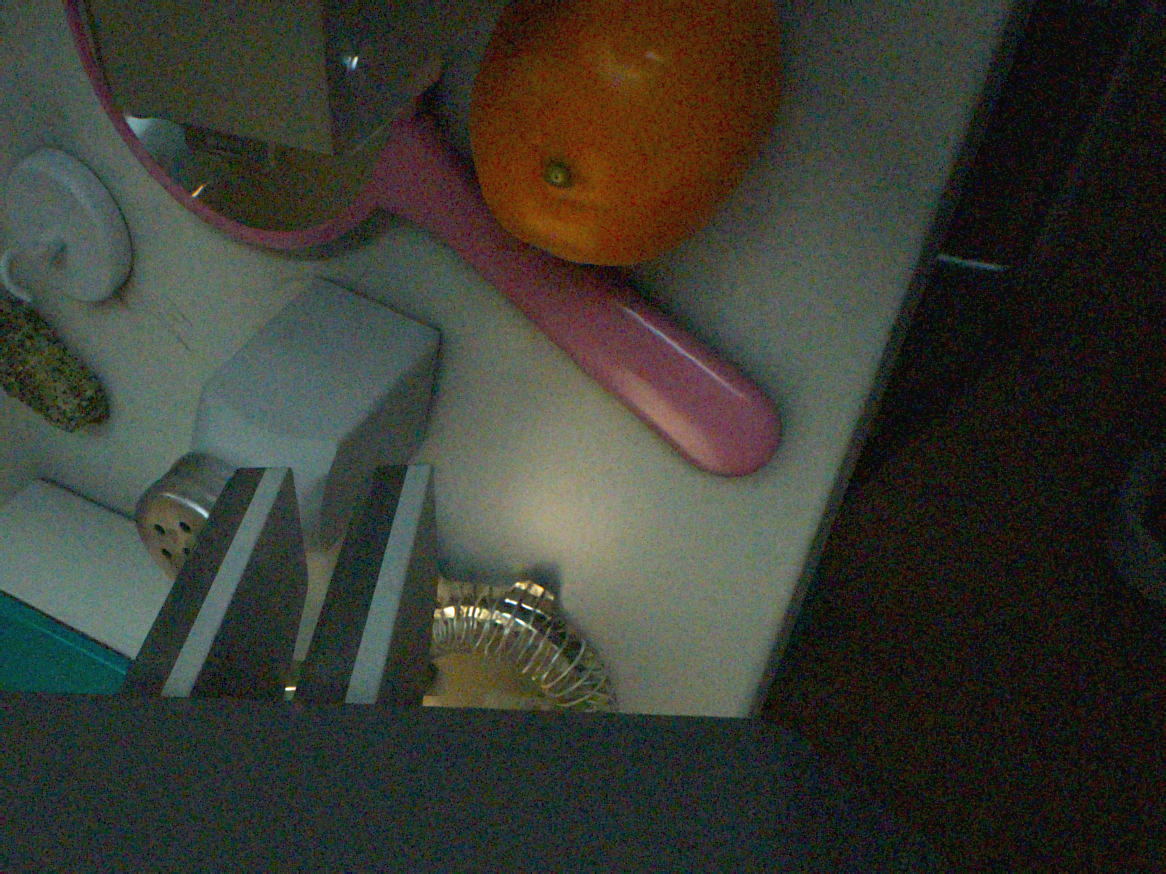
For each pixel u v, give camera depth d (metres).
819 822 0.077
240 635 0.126
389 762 0.084
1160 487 0.819
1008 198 0.578
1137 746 1.166
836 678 1.339
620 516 0.331
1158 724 1.133
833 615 1.274
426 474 0.138
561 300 0.277
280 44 0.143
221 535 0.133
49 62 0.334
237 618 0.124
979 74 0.205
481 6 0.165
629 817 0.077
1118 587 1.055
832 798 0.080
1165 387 0.911
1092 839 1.288
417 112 0.265
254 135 0.156
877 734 1.365
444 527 0.381
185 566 0.130
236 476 0.144
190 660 0.114
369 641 0.112
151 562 0.479
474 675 0.418
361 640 0.112
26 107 0.353
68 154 0.356
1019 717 1.226
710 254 0.258
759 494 0.297
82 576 0.478
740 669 0.348
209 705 0.091
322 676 0.109
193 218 0.345
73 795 0.087
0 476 0.547
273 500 0.138
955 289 0.544
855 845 0.079
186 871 0.080
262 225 0.318
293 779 0.084
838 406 0.266
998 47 0.202
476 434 0.341
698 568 0.328
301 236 0.310
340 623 0.115
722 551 0.318
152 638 0.118
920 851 0.085
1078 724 1.188
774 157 0.234
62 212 0.363
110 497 0.499
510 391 0.321
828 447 0.275
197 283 0.366
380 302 0.326
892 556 1.173
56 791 0.087
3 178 0.385
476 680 0.419
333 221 0.300
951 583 1.155
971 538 1.106
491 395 0.327
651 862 0.074
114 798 0.086
